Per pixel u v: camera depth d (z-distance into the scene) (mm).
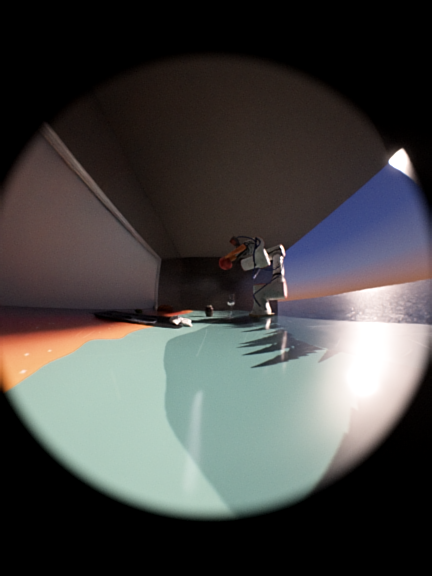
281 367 93
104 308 484
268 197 948
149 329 301
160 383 74
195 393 68
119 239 615
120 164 291
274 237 1871
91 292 371
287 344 160
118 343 137
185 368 118
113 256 579
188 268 3050
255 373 97
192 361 142
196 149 422
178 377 94
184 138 296
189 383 84
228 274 3015
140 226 961
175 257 2488
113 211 429
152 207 1107
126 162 331
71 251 200
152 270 1345
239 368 117
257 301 667
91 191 189
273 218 1333
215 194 1041
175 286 2554
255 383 77
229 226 1734
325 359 62
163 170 601
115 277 626
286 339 188
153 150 341
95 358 63
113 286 603
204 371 114
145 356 128
